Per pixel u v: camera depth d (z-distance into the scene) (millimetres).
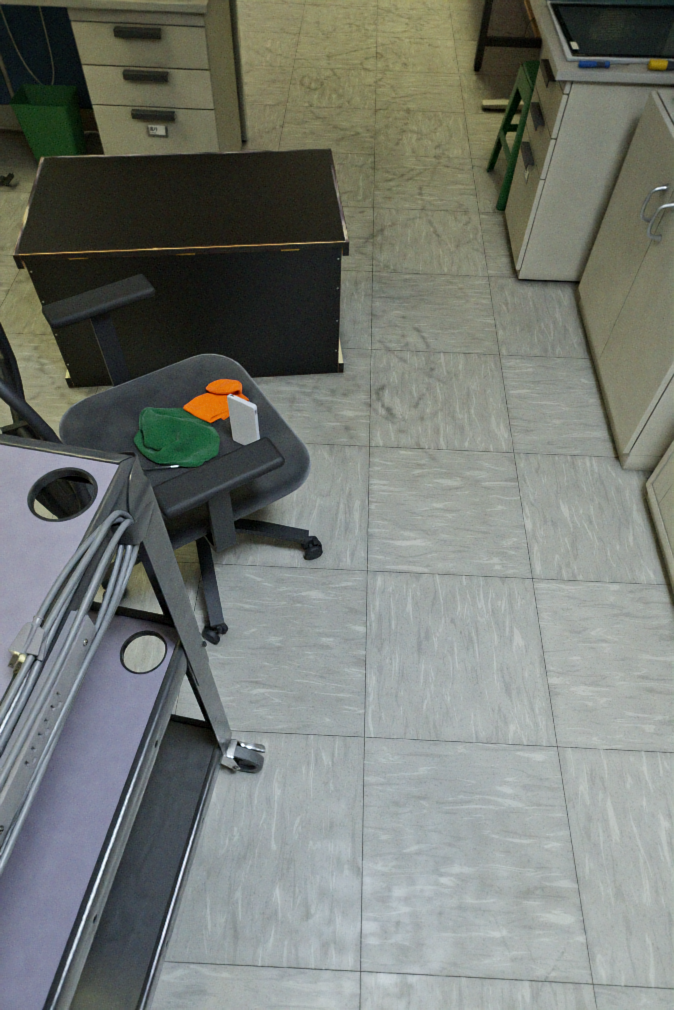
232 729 1596
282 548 1893
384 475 2054
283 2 4252
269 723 1606
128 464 700
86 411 1559
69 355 2136
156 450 1494
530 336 2444
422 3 4289
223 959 1334
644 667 1709
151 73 2437
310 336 2173
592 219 2410
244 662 1694
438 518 1965
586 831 1483
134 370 2212
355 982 1317
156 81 2453
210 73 2457
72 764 898
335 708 1630
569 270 2578
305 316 2108
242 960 1333
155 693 956
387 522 1953
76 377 2211
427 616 1779
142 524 682
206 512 1400
